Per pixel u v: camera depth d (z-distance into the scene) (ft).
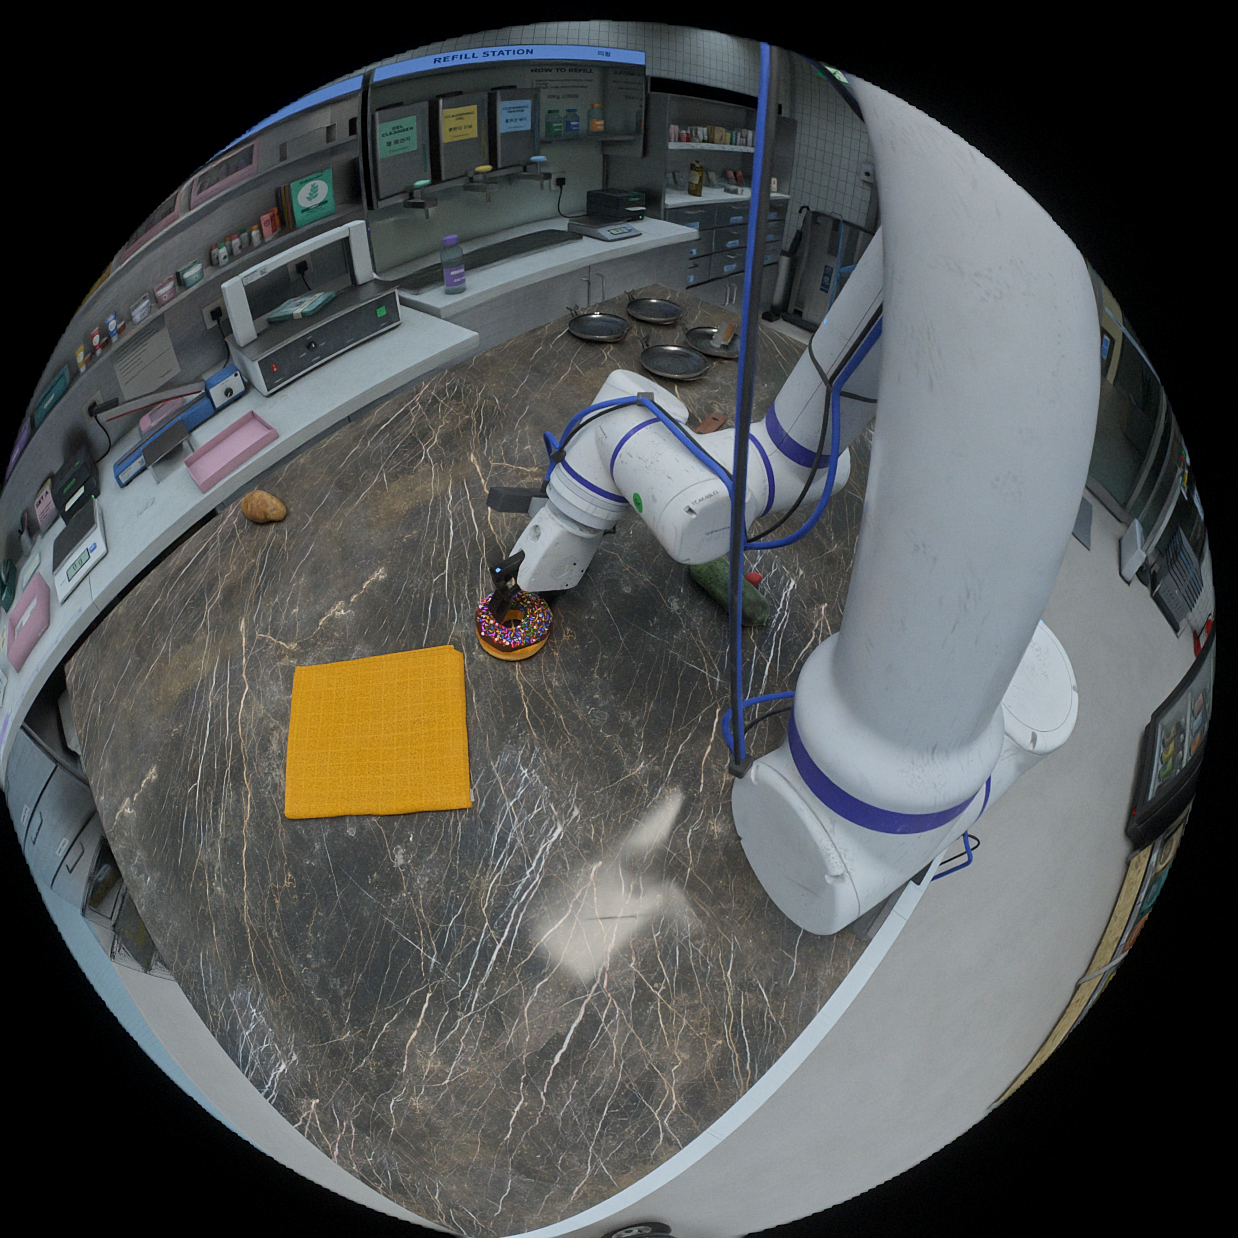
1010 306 0.412
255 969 1.678
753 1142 3.090
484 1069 1.570
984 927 4.086
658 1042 1.655
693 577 2.739
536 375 3.832
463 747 2.253
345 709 2.328
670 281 6.342
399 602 2.697
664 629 2.637
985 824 4.718
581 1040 1.659
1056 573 0.656
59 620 2.472
